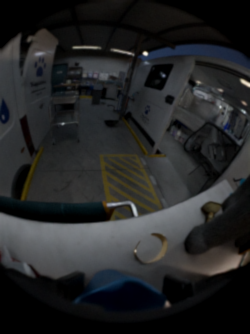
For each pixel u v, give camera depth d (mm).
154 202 1088
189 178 1530
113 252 118
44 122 1441
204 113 2000
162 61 1202
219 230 78
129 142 1927
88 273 81
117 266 100
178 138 2581
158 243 138
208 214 175
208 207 175
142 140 2063
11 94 397
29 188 822
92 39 1756
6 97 346
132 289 53
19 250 58
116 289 63
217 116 1607
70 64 3268
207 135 2007
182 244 134
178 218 181
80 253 105
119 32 1272
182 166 1744
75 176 1127
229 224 66
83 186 1059
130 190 1155
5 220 80
